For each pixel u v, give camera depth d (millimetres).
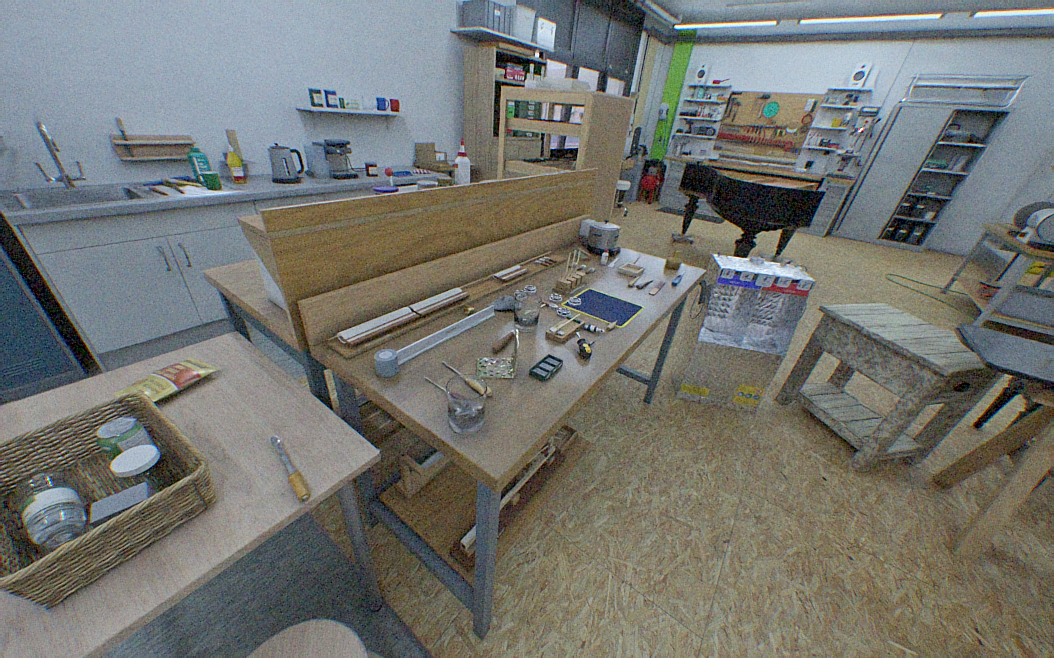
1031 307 3187
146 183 2225
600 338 1179
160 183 2263
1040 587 1461
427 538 1268
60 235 1758
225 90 2459
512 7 3678
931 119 5301
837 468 1910
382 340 1059
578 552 1445
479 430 805
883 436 1785
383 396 875
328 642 794
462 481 1470
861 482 1843
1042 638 1307
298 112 2830
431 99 3678
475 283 1436
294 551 1371
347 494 910
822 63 6063
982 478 1925
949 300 4137
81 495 721
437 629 1200
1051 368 1333
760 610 1317
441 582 1318
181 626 1158
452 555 1222
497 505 855
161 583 612
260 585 1269
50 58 1892
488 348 1083
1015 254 4653
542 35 4012
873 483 1844
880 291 4222
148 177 2324
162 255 2073
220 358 1127
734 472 1838
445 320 1205
